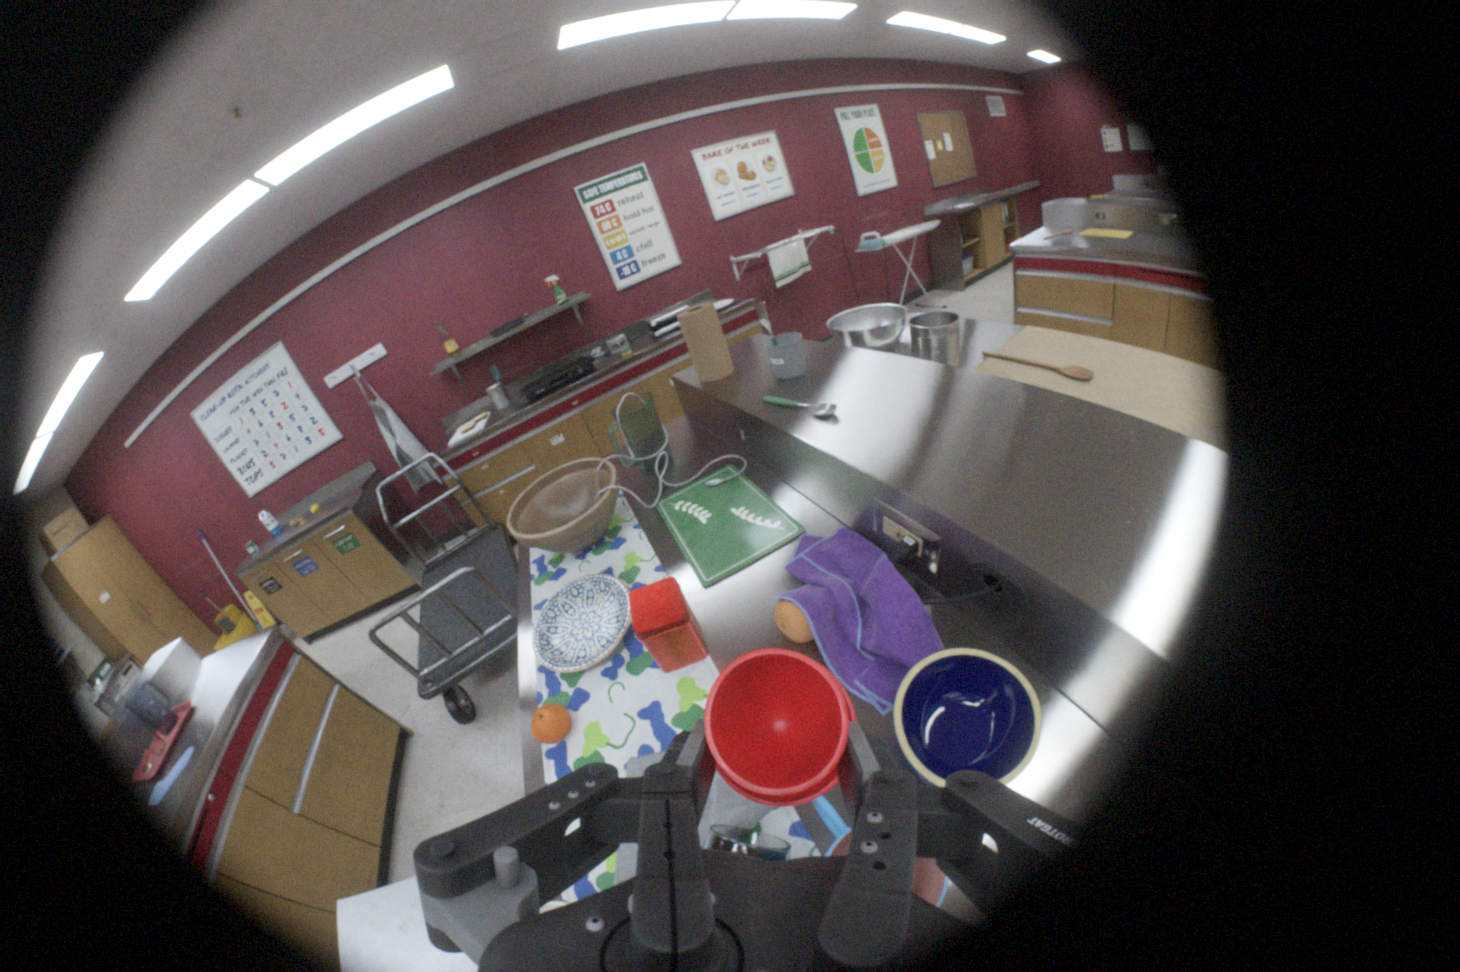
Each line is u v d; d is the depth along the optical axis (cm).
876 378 64.2
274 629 104.8
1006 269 319.4
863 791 6.5
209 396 209.5
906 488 40.2
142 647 178.0
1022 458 33.9
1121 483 22.8
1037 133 310.2
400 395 256.4
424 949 24.6
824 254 305.7
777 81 237.7
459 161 211.7
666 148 242.2
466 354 238.2
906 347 97.2
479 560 207.5
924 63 251.6
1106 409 30.3
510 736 130.4
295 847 59.3
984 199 297.1
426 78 125.9
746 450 84.6
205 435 215.5
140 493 205.7
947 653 28.3
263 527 255.6
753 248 287.4
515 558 197.4
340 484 262.7
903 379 59.9
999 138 308.0
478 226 231.2
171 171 73.6
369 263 219.2
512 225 237.0
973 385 49.2
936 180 305.9
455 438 229.2
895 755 27.1
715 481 80.0
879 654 36.2
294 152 120.7
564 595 66.7
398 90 124.0
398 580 242.1
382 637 219.8
